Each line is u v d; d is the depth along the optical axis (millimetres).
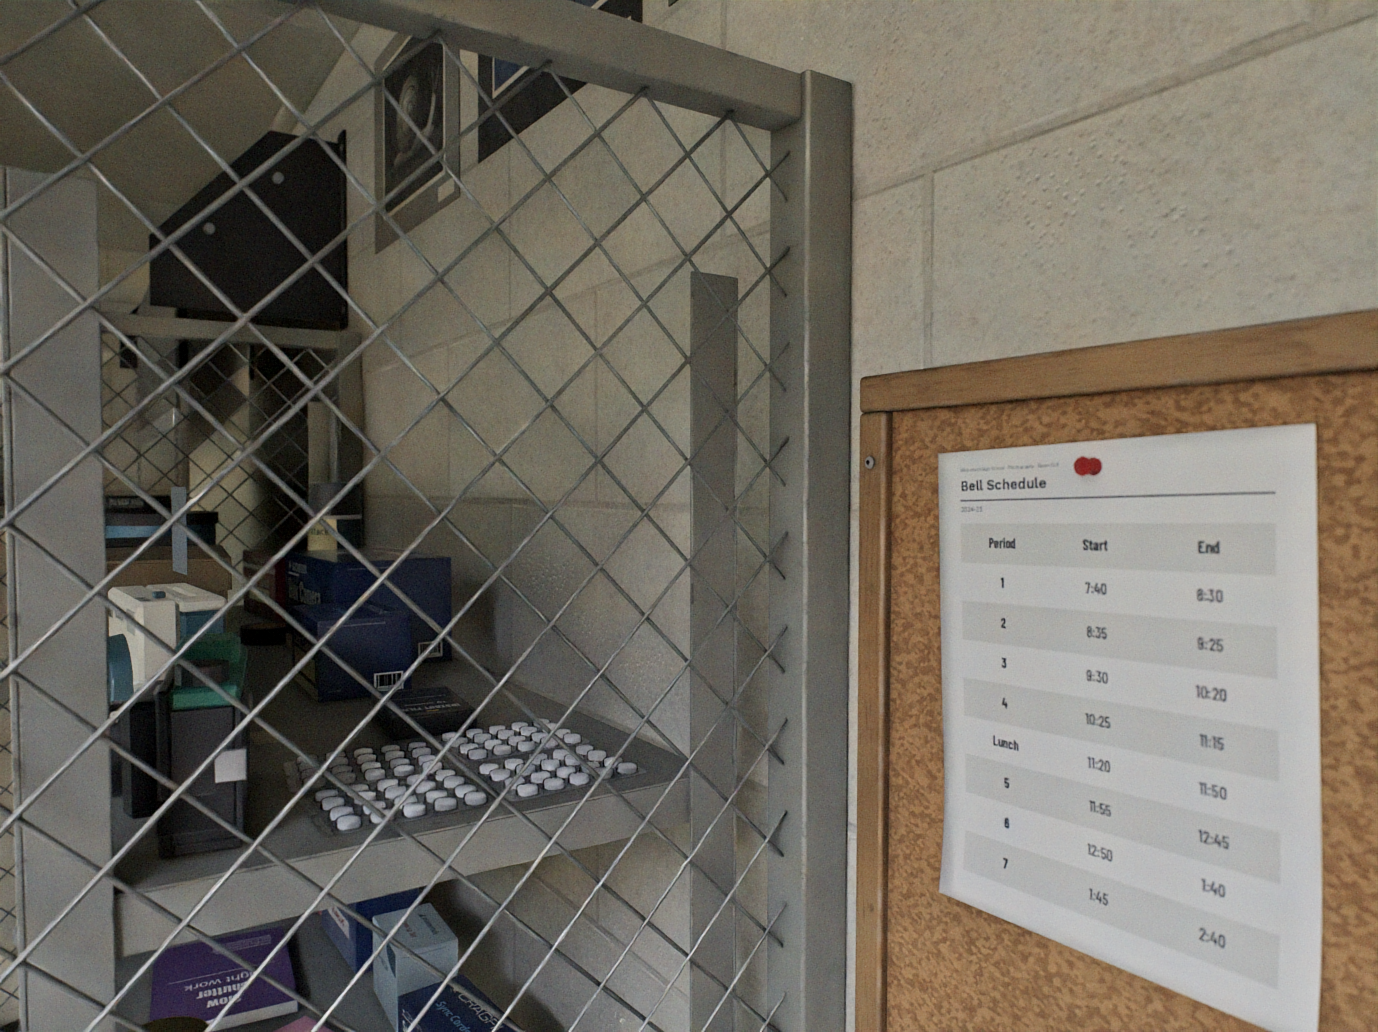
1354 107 364
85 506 411
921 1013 544
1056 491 462
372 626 819
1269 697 382
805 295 575
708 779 568
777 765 606
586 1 882
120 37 1584
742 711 703
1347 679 359
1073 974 460
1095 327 457
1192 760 409
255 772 607
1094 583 446
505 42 474
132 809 490
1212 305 410
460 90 1165
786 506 593
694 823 597
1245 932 391
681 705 772
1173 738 416
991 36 504
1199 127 413
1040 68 480
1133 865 433
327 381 436
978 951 509
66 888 412
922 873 541
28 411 399
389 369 1439
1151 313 433
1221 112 405
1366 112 360
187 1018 844
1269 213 390
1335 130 369
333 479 1505
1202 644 404
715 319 594
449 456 1223
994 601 494
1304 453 369
